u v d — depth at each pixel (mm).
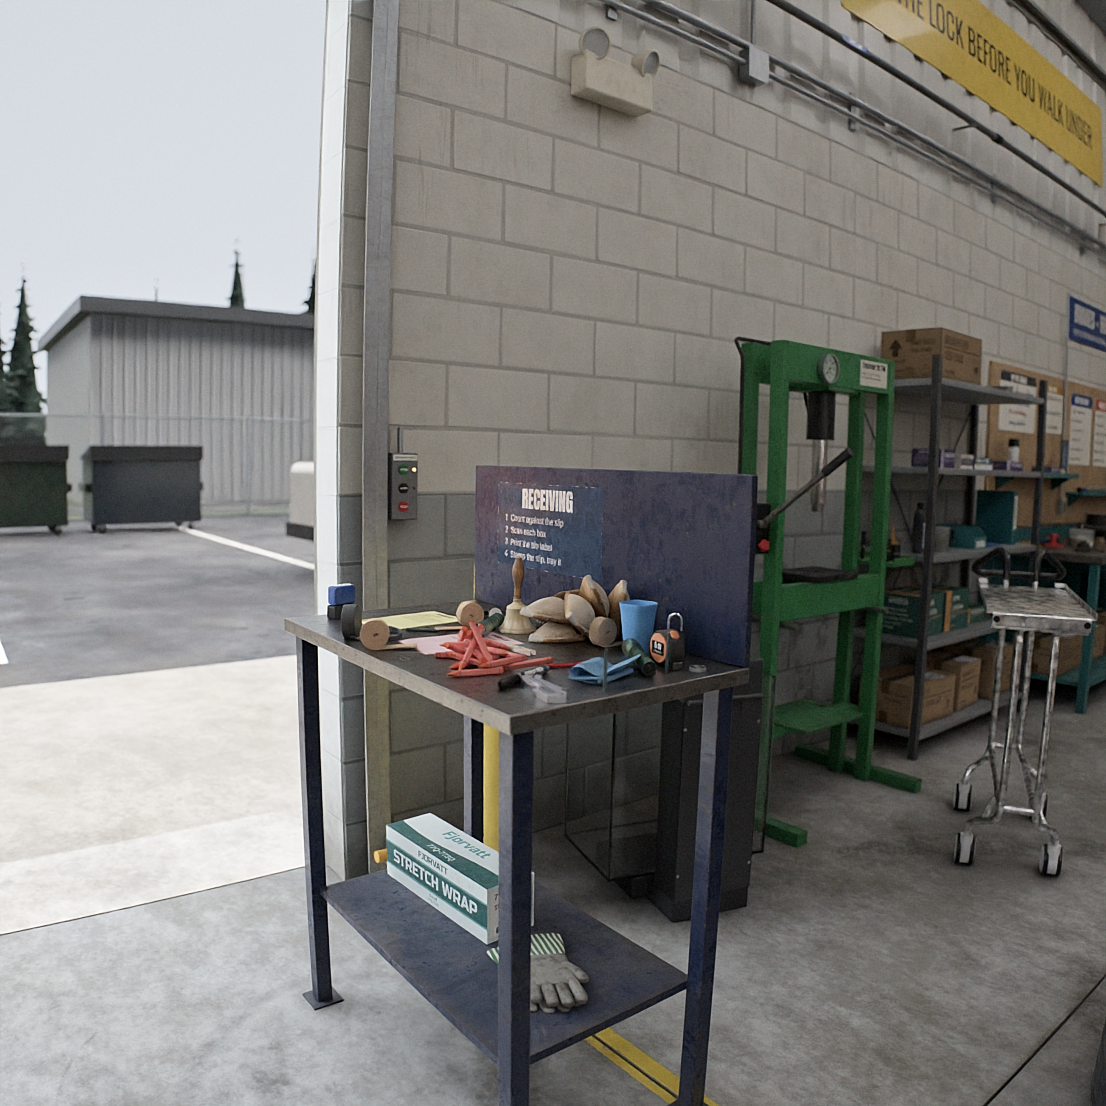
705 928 1644
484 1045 1475
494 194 2794
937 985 2157
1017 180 5122
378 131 2413
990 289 4963
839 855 2974
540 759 3146
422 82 2586
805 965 2283
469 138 2712
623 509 1837
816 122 3828
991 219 4920
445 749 2891
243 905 2534
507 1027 1372
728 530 1613
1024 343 5313
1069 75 5589
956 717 4235
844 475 4145
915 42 4269
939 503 4760
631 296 3201
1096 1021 1944
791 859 2949
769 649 3184
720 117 3406
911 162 4315
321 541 2695
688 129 3301
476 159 2736
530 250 2905
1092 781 3618
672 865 2517
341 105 2474
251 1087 1739
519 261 2881
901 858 2936
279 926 2428
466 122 2699
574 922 1921
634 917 2557
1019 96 5075
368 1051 1894
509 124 2800
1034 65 5202
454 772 2919
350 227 2501
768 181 3618
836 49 3851
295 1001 2070
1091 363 6099
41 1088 1654
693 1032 1677
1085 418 6026
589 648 1750
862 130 4039
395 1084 1786
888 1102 1721
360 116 2477
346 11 2437
